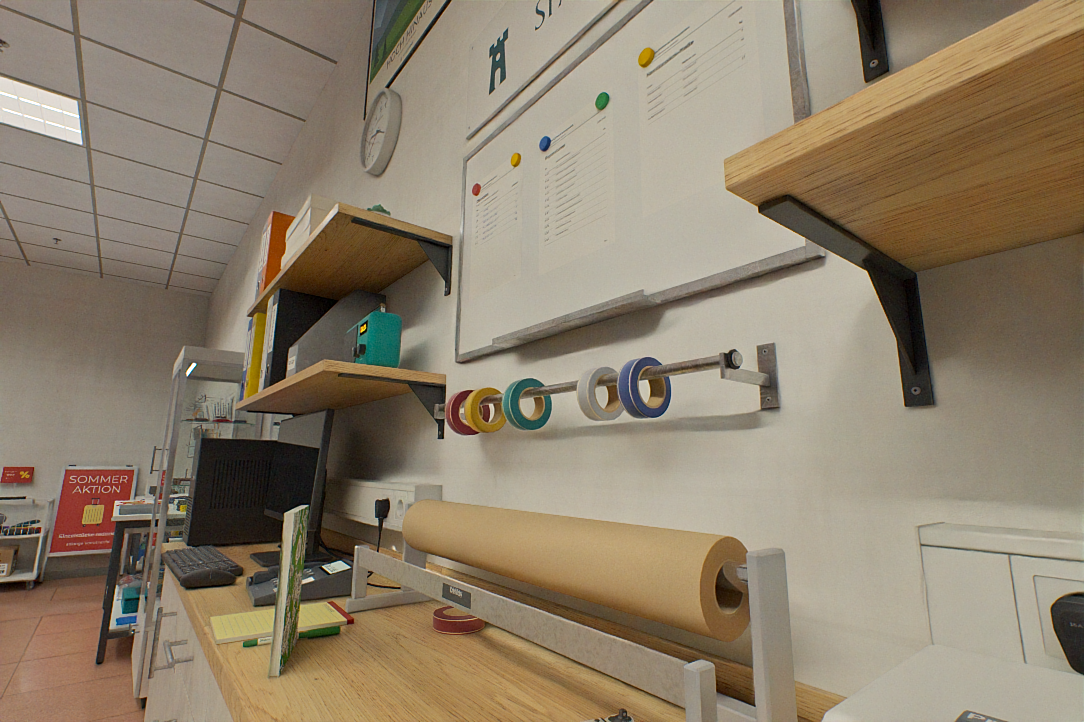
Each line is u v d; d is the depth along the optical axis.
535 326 0.963
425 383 1.290
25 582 5.231
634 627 0.771
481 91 1.356
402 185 1.755
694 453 0.728
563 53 1.105
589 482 0.882
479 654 0.797
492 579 1.066
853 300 0.589
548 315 1.009
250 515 1.846
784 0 0.687
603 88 0.965
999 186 0.375
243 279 4.453
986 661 0.308
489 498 1.112
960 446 0.498
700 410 0.729
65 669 3.060
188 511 1.808
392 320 1.333
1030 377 0.465
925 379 0.520
